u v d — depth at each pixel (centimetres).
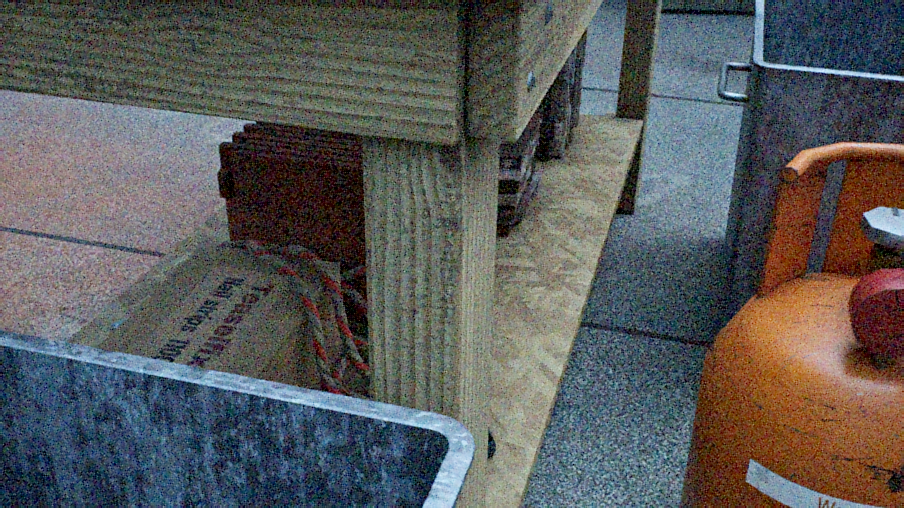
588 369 116.9
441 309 43.2
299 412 35.7
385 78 37.5
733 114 195.2
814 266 100.9
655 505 96.6
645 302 130.3
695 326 125.3
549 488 98.5
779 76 92.4
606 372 116.4
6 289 130.4
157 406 37.5
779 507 71.9
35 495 42.0
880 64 130.7
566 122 130.2
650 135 184.1
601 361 118.4
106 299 128.7
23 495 42.2
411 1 35.8
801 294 76.8
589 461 102.2
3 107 190.0
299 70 38.4
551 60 43.6
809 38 131.6
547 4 40.6
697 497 80.7
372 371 46.0
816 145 94.7
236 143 91.6
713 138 183.5
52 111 188.7
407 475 35.6
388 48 36.9
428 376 45.2
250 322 76.5
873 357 69.1
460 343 44.2
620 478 100.0
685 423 108.2
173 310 77.9
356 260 91.8
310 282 82.2
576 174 127.6
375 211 41.8
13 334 38.9
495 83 37.6
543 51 41.3
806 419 69.3
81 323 123.4
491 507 73.1
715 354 78.6
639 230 149.1
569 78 129.7
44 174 162.7
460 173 39.9
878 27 128.7
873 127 92.4
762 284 77.7
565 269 105.3
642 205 156.9
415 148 39.8
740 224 101.2
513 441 79.9
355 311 94.6
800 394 69.7
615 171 128.7
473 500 53.2
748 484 73.5
